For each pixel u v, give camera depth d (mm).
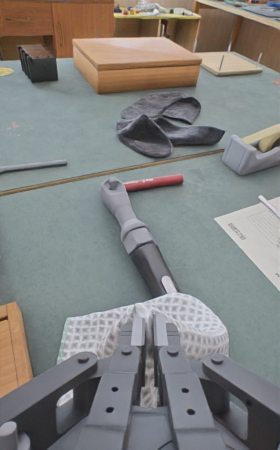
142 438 79
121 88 743
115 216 396
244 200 469
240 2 2144
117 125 596
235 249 391
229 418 108
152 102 698
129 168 513
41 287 325
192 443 68
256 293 343
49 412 97
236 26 2711
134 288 334
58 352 276
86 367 111
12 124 584
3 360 241
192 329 199
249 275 361
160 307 283
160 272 312
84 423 85
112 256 365
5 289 319
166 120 604
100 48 770
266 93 840
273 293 345
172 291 294
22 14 1766
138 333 140
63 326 295
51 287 326
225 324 311
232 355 288
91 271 346
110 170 499
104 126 609
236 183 501
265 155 514
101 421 78
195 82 824
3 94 684
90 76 747
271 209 426
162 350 122
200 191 476
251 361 285
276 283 355
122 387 92
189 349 192
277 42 2465
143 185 456
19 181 456
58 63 876
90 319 291
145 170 506
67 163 501
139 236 343
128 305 318
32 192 440
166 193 465
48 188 449
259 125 679
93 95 722
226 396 110
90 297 321
